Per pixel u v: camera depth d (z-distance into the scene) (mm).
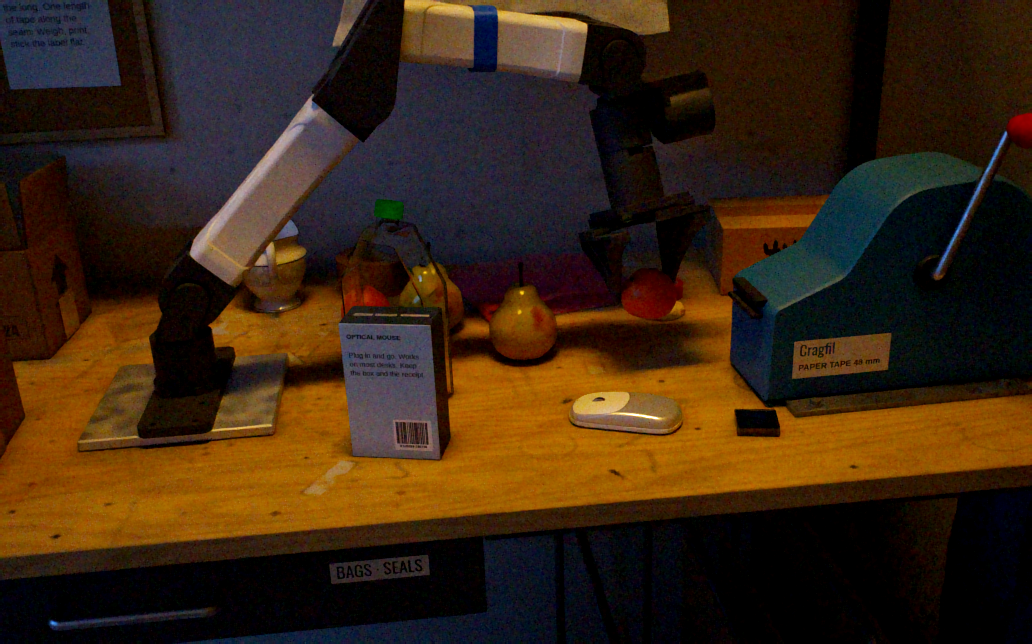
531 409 1073
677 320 1285
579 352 1205
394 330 936
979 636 1419
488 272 1481
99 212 1456
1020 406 1039
